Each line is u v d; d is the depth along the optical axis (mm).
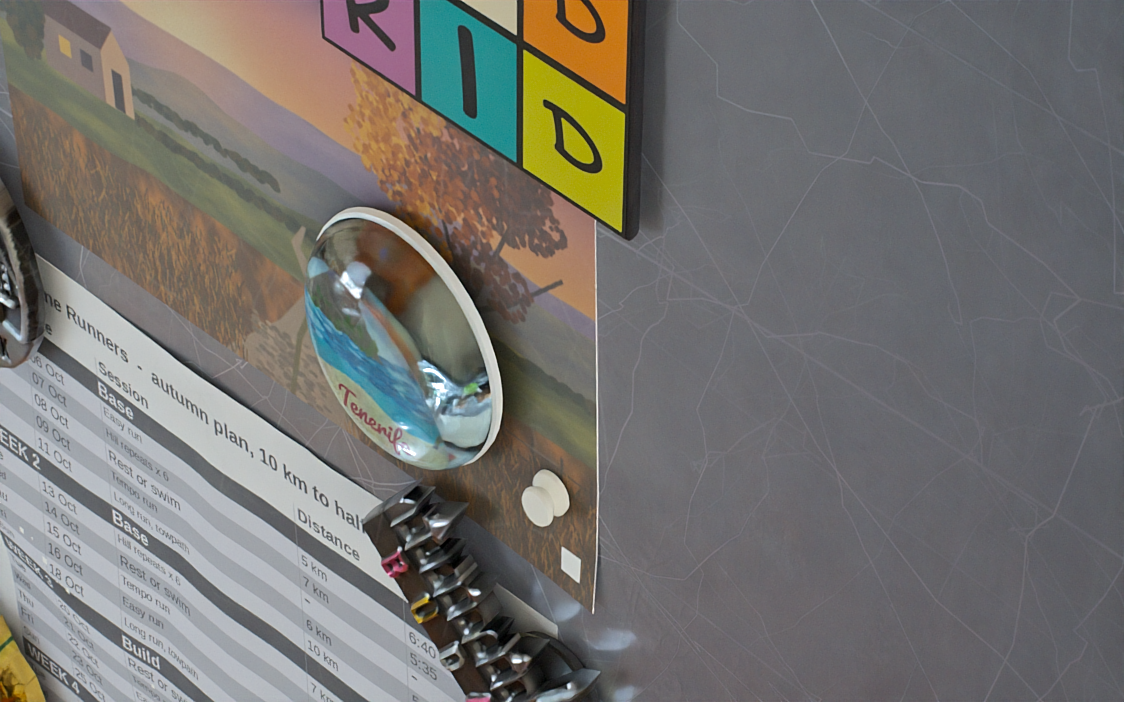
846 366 564
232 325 700
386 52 606
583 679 658
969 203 523
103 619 804
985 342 537
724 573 619
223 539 746
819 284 559
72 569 804
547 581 663
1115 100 490
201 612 771
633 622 648
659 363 601
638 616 646
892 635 591
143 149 692
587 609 653
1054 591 554
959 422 551
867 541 583
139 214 706
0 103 726
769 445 590
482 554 675
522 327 626
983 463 551
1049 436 536
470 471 662
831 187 545
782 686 623
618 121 568
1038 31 495
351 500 700
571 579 654
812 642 609
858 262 549
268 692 766
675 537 624
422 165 623
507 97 587
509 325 629
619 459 625
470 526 673
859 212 543
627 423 617
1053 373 529
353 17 608
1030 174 511
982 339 537
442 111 602
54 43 697
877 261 546
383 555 685
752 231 565
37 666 853
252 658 764
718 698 640
